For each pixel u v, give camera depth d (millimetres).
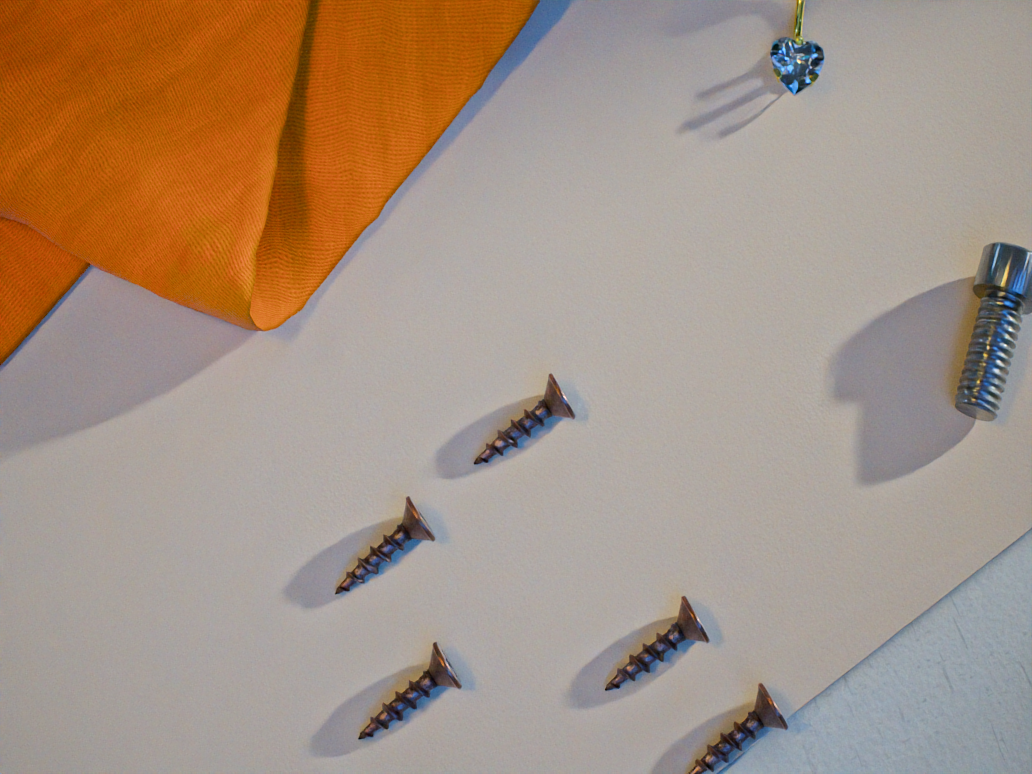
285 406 381
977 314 383
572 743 364
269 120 382
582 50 398
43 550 375
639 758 363
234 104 384
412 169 389
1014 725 365
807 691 366
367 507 376
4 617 372
